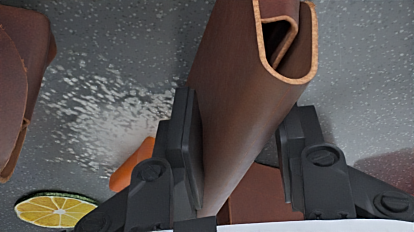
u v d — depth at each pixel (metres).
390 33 0.211
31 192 0.324
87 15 0.194
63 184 0.317
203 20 0.199
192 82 0.208
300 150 0.135
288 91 0.124
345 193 0.115
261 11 0.137
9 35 0.179
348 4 0.196
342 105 0.255
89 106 0.246
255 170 0.292
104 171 0.305
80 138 0.271
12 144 0.157
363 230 0.097
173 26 0.201
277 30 0.159
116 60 0.217
